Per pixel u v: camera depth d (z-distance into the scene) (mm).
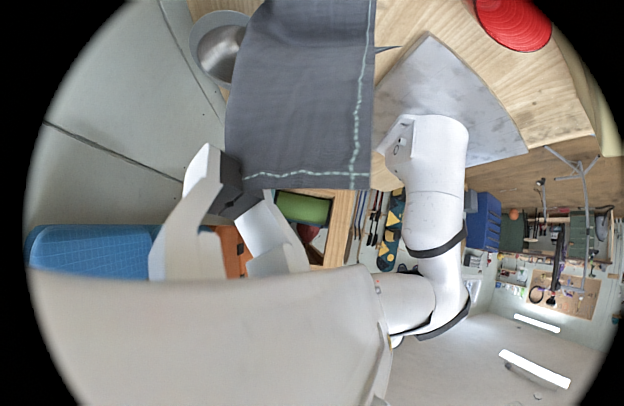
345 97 52
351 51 64
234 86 58
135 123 98
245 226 65
